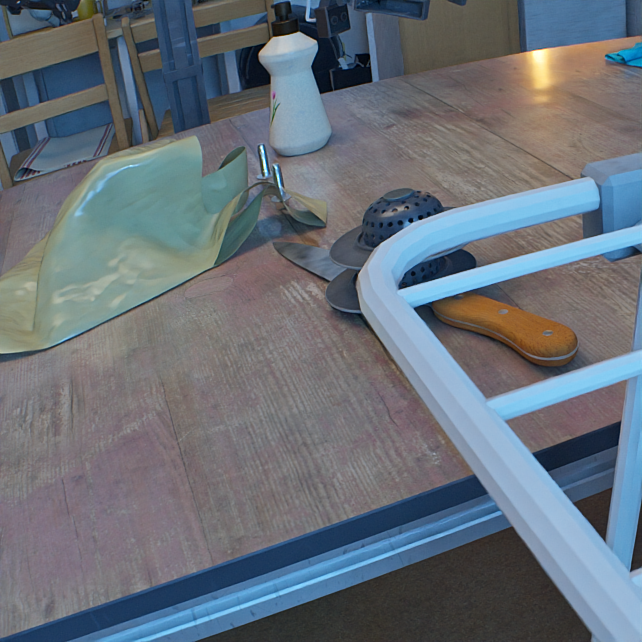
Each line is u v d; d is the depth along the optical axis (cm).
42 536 44.2
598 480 54.2
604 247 28.5
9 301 66.8
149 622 43.3
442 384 21.8
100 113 286.0
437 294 26.5
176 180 69.8
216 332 62.1
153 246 69.9
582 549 16.9
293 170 90.0
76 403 55.4
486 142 92.6
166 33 115.7
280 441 50.9
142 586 41.2
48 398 56.2
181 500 46.7
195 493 47.2
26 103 269.1
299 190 84.8
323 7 102.8
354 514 45.5
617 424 51.2
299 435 51.3
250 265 71.1
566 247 28.1
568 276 65.9
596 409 52.1
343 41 320.0
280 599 46.9
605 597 16.0
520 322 57.0
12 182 193.5
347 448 50.1
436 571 144.1
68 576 41.7
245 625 134.5
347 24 106.7
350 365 57.3
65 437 52.1
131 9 245.2
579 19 363.9
